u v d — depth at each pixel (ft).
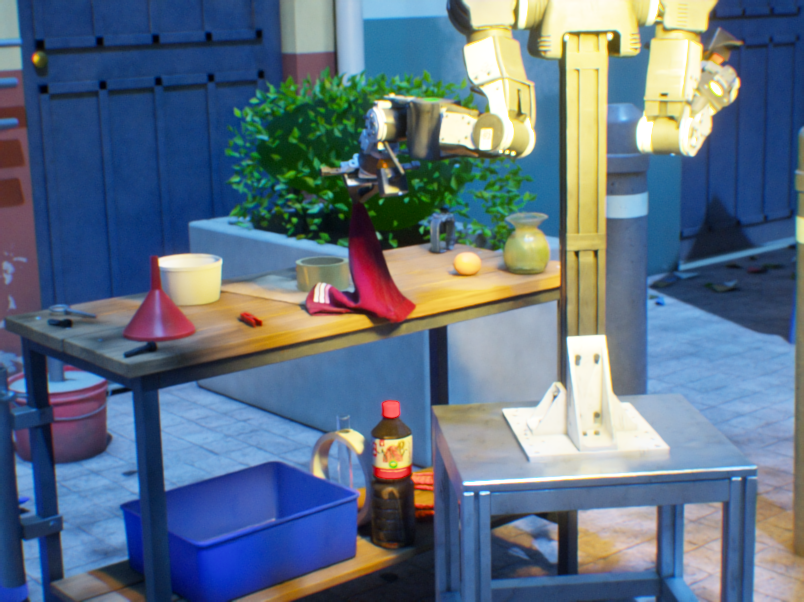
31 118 13.361
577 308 7.277
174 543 7.737
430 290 8.234
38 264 13.630
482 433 7.545
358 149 12.456
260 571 7.834
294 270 8.948
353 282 7.709
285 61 15.070
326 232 14.511
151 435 6.950
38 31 13.249
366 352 11.995
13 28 12.841
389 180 7.253
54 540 8.096
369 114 7.213
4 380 7.733
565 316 7.313
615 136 10.350
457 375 11.638
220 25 14.544
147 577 7.138
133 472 11.766
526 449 7.160
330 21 15.111
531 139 6.845
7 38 12.818
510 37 6.871
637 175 10.433
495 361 11.900
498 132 6.680
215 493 8.581
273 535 7.849
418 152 7.041
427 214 12.559
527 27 6.952
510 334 11.969
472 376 11.751
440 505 8.072
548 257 8.611
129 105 14.007
